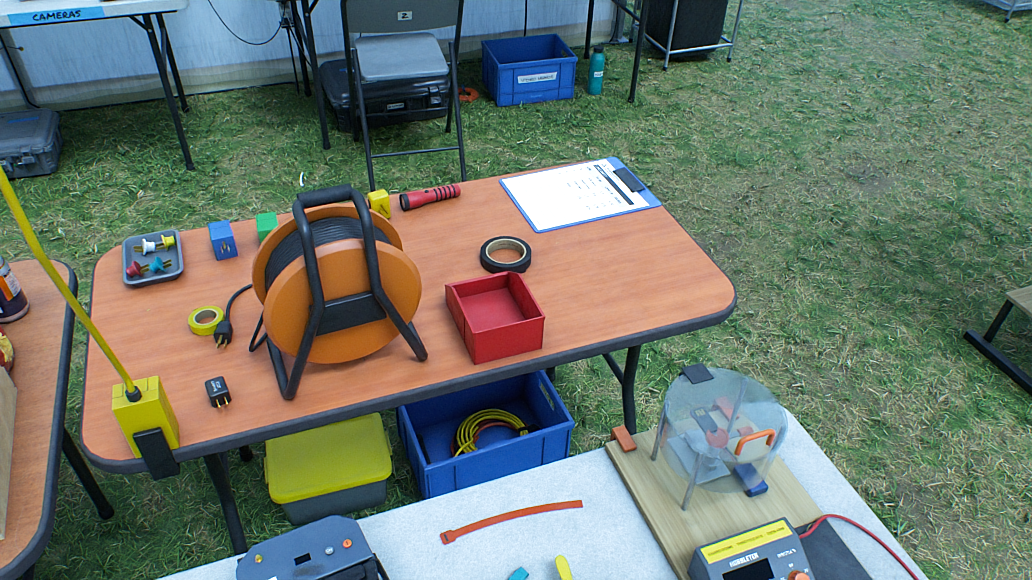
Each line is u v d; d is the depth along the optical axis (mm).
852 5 4860
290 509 1838
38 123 3074
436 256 1561
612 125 3546
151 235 1557
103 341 975
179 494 1961
